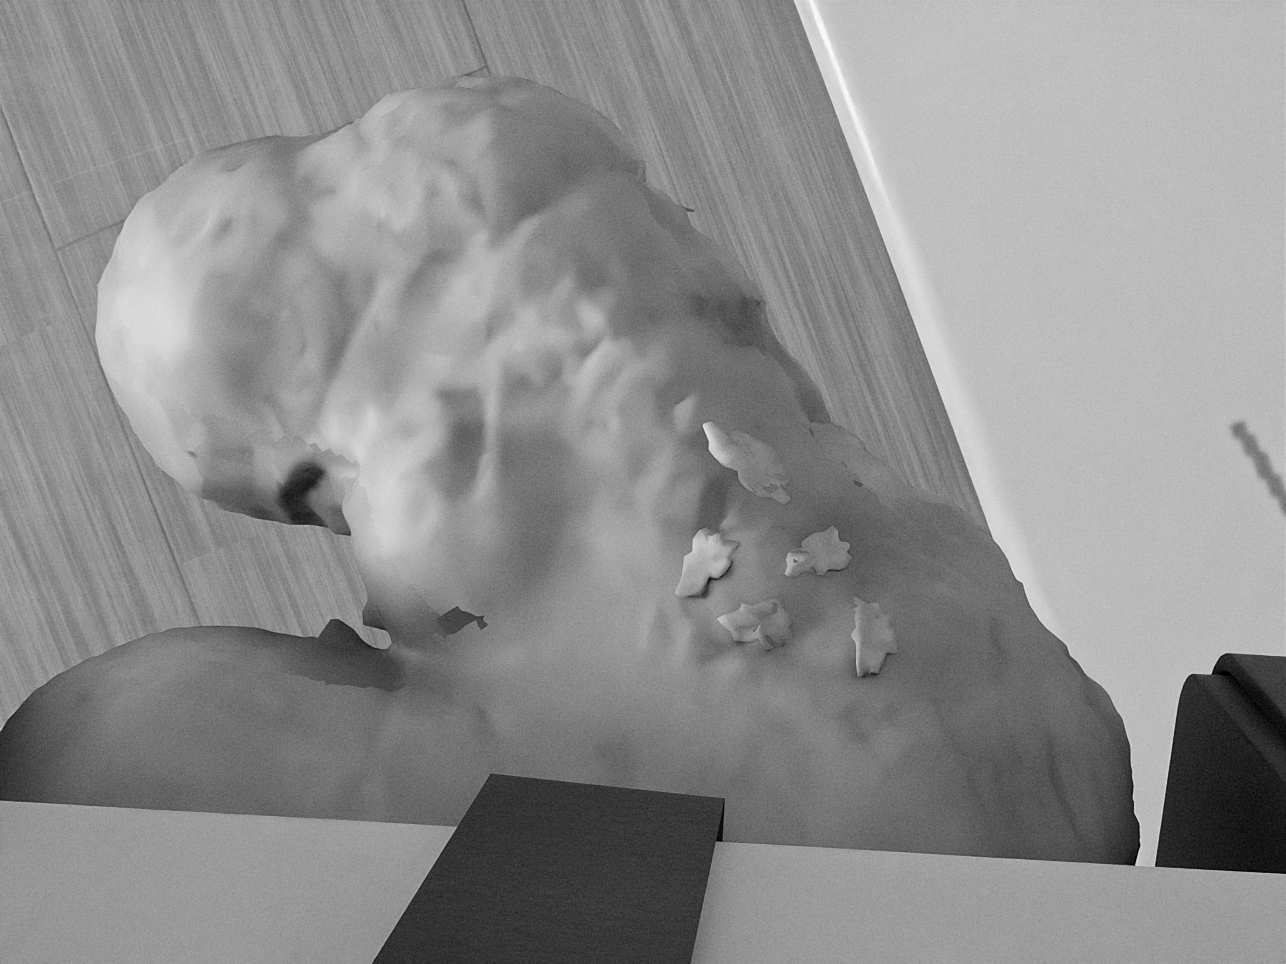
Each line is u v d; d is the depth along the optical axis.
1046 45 0.297
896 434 0.891
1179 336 0.301
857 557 0.120
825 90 0.874
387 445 0.124
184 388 0.128
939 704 0.118
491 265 0.125
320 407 0.128
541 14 0.887
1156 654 0.308
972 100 0.300
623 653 0.120
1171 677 0.308
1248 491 0.302
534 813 0.066
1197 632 0.306
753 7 0.873
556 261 0.125
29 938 0.057
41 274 0.938
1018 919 0.063
